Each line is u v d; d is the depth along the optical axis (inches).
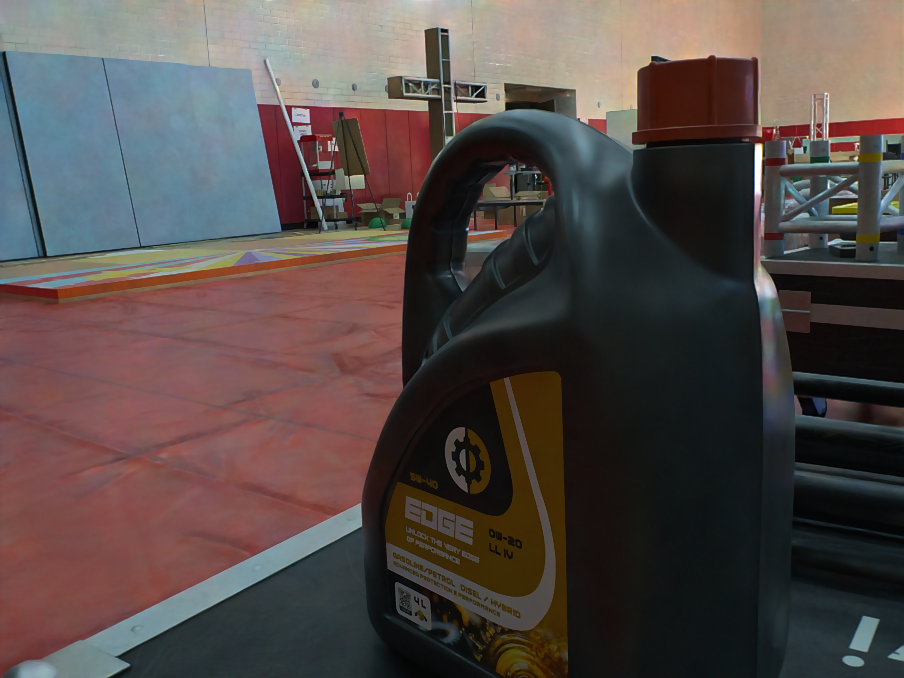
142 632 18.04
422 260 16.91
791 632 16.90
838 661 15.81
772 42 1113.02
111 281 228.16
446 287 16.95
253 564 21.12
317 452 84.84
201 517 69.27
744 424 12.29
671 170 12.02
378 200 588.53
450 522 14.38
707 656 12.55
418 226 16.75
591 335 11.59
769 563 13.26
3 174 384.22
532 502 12.78
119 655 17.21
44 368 133.70
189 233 451.01
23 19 397.96
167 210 442.30
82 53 421.57
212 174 469.81
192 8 467.27
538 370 12.27
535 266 13.65
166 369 128.39
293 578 20.40
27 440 93.84
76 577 59.23
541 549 12.79
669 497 11.78
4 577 59.67
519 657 13.55
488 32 671.63
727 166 11.84
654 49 889.75
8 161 386.42
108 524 68.64
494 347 12.81
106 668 16.62
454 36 640.26
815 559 18.95
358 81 568.17
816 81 1087.06
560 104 790.33
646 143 12.68
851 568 18.54
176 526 67.62
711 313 11.91
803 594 18.38
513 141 14.55
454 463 14.06
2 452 89.74
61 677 16.35
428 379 14.20
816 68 1084.27
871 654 15.97
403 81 525.59
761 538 12.94
